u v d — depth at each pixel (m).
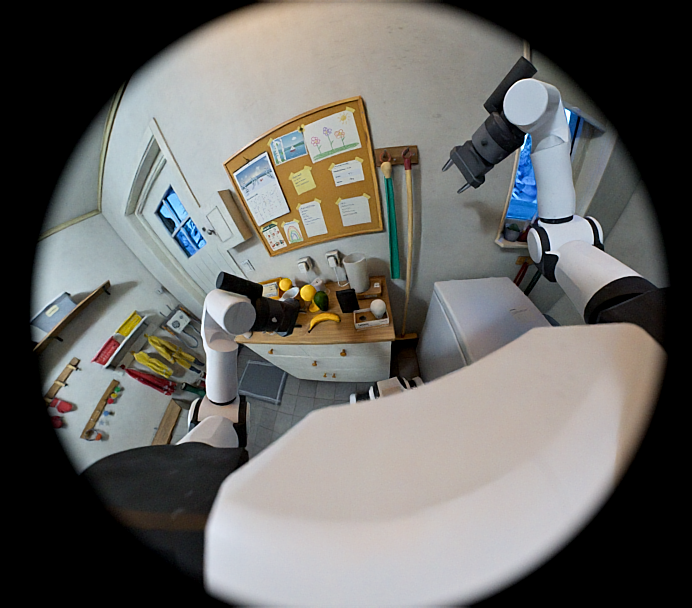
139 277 0.634
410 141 0.303
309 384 1.248
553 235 0.106
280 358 0.829
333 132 0.293
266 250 0.668
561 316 0.666
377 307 0.481
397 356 1.274
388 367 0.799
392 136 0.299
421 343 1.029
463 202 0.433
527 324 0.366
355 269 0.568
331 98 0.204
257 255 0.708
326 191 0.466
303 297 0.619
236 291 0.217
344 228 0.588
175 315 1.004
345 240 0.644
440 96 0.157
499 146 0.101
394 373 1.167
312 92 0.183
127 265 0.499
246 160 0.331
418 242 0.616
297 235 0.615
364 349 0.620
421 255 0.666
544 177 0.076
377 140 0.316
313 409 1.068
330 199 0.491
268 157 0.338
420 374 1.064
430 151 0.316
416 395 0.056
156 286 0.828
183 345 1.114
